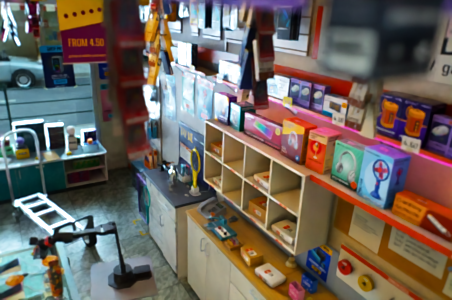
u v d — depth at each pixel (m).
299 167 2.212
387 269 2.060
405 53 0.333
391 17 0.310
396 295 2.010
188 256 3.545
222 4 2.808
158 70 2.298
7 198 5.067
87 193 5.493
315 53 2.257
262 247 2.905
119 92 0.911
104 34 2.894
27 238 4.406
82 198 5.348
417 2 0.319
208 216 3.256
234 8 2.662
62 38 2.744
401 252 1.950
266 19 1.301
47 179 5.259
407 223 1.668
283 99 2.325
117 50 0.858
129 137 0.941
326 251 2.445
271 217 2.524
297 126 2.211
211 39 3.310
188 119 4.000
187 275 3.887
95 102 5.839
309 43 2.293
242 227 3.158
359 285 2.161
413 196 1.696
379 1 0.308
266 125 2.518
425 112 1.574
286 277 2.591
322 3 2.155
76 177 5.560
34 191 5.221
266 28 1.306
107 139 6.079
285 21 2.221
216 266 3.037
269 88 2.467
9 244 4.285
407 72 0.344
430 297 1.861
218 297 3.101
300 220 2.218
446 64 1.610
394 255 1.992
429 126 1.586
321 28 2.184
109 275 2.615
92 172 5.942
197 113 3.784
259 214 2.637
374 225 2.073
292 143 2.277
